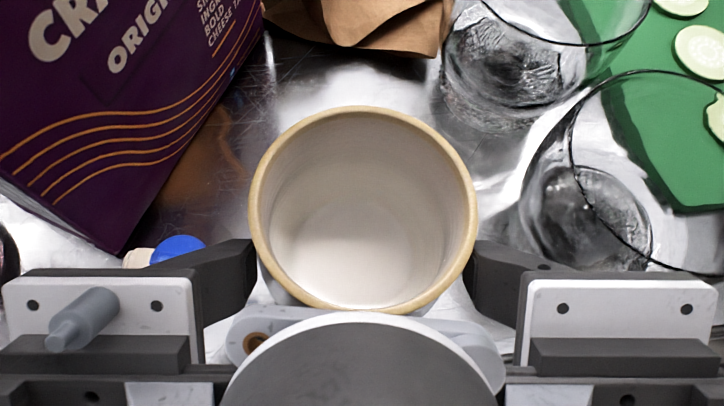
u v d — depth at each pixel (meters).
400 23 0.301
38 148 0.164
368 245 0.245
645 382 0.108
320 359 0.075
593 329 0.115
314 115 0.190
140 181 0.230
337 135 0.203
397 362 0.075
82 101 0.172
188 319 0.115
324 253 0.242
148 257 0.224
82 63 0.164
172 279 0.115
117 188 0.216
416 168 0.214
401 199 0.245
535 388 0.107
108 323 0.110
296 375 0.073
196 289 0.121
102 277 0.116
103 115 0.186
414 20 0.298
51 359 0.109
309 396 0.067
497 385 0.094
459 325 0.099
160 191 0.262
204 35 0.229
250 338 0.099
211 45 0.239
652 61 0.309
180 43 0.212
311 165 0.221
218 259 0.161
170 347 0.111
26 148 0.159
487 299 0.168
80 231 0.212
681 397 0.109
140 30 0.184
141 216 0.250
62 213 0.191
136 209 0.238
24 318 0.115
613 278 0.118
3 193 0.220
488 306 0.168
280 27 0.304
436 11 0.295
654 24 0.321
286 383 0.072
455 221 0.192
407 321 0.089
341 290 0.235
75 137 0.177
